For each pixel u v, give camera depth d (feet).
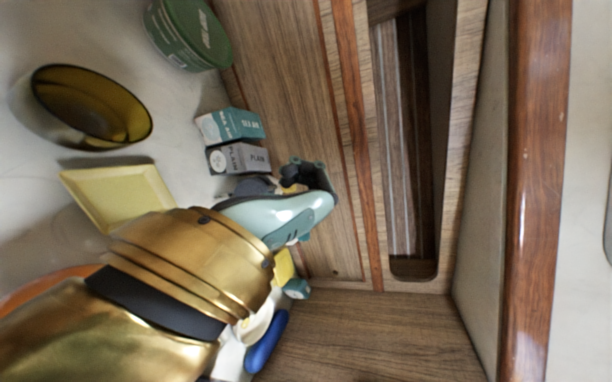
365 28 0.956
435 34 1.604
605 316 0.759
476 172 1.079
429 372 1.171
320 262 1.969
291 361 1.382
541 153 0.706
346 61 1.022
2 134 0.492
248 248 0.212
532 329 0.825
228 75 1.226
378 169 1.297
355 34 0.965
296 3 0.983
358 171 1.312
